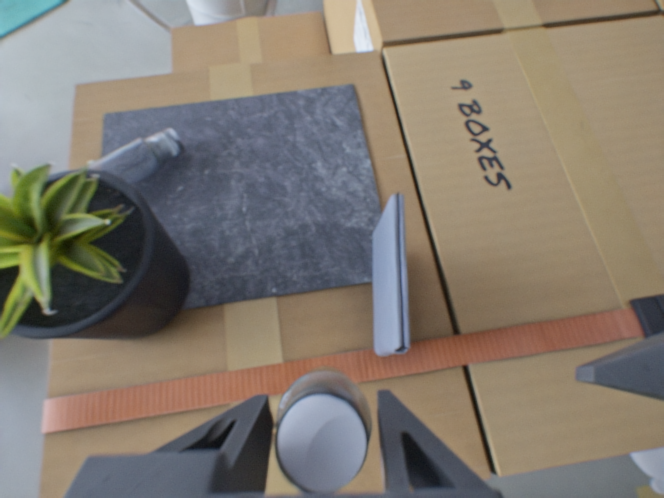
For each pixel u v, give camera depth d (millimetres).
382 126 409
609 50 445
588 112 415
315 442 102
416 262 356
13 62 1389
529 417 311
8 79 1362
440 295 345
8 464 947
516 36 452
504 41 450
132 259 256
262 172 387
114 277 229
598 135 405
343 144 399
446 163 393
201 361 326
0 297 247
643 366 100
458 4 471
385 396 121
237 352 328
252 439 104
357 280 349
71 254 233
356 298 344
